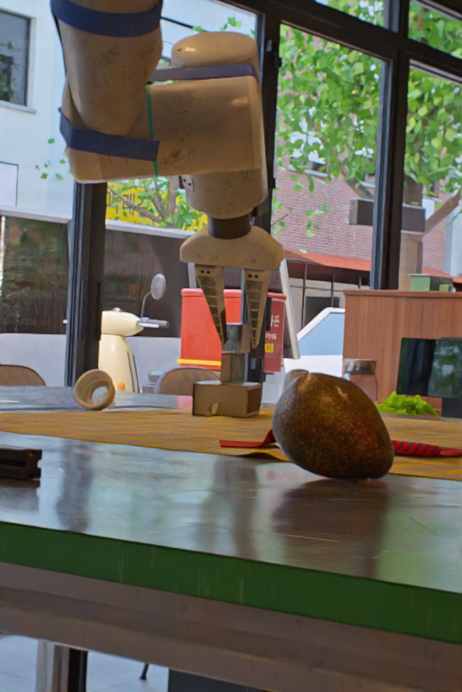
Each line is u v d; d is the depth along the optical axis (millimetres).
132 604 707
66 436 1321
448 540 752
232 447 1286
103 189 4857
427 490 1005
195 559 673
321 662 655
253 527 764
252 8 5497
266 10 5570
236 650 676
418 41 6539
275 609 648
